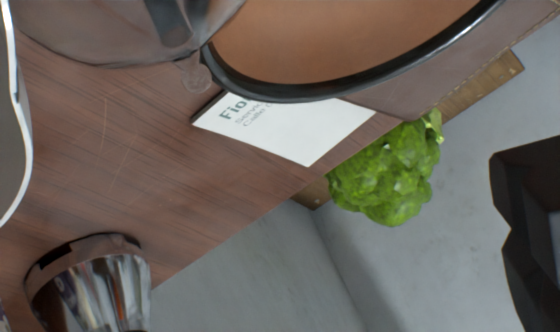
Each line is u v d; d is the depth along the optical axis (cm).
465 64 56.2
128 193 58.0
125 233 61.3
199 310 97.7
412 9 45.7
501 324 128.2
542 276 9.7
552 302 9.2
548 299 9.3
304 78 44.6
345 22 45.6
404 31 45.8
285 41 44.5
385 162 113.1
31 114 49.3
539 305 9.8
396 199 114.3
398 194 113.6
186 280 99.2
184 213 62.1
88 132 52.1
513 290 10.4
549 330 9.3
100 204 57.8
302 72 44.7
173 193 59.8
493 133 135.6
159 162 56.7
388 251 137.6
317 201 139.4
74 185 55.3
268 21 43.9
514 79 136.4
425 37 45.7
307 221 141.6
